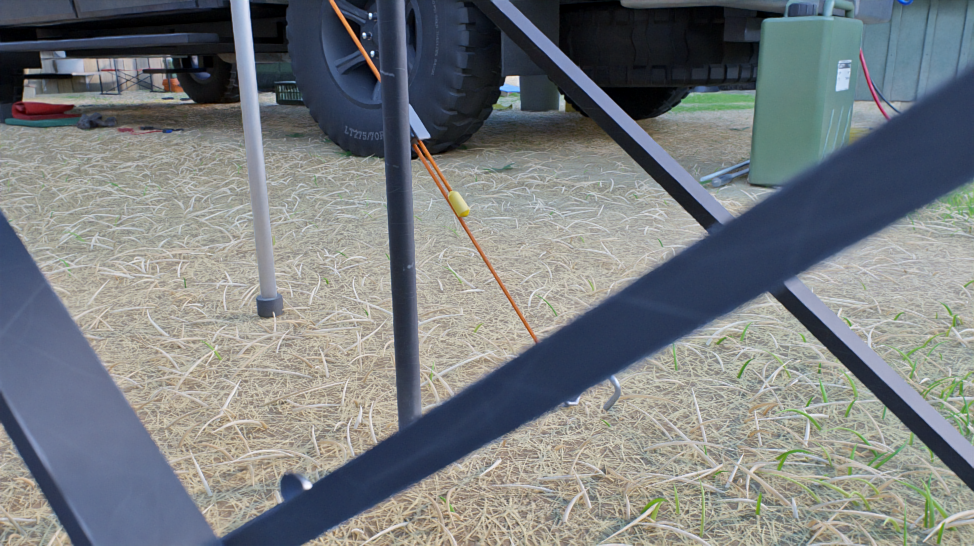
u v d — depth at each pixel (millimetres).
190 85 6051
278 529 129
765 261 68
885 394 328
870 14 2812
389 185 562
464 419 96
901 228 1428
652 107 3706
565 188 1895
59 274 1203
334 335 888
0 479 607
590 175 2115
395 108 543
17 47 3803
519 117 4092
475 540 522
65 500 126
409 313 589
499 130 3351
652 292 76
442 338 896
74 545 129
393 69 535
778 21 1769
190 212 1696
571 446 647
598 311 80
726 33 2241
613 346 80
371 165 2411
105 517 127
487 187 1952
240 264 1251
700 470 606
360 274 1108
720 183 1871
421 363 826
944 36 4612
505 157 2523
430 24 2254
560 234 1388
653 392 752
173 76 8220
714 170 2168
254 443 664
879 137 60
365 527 541
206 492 588
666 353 849
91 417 138
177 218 1635
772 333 902
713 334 878
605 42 2551
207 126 3931
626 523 536
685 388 760
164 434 679
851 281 1092
